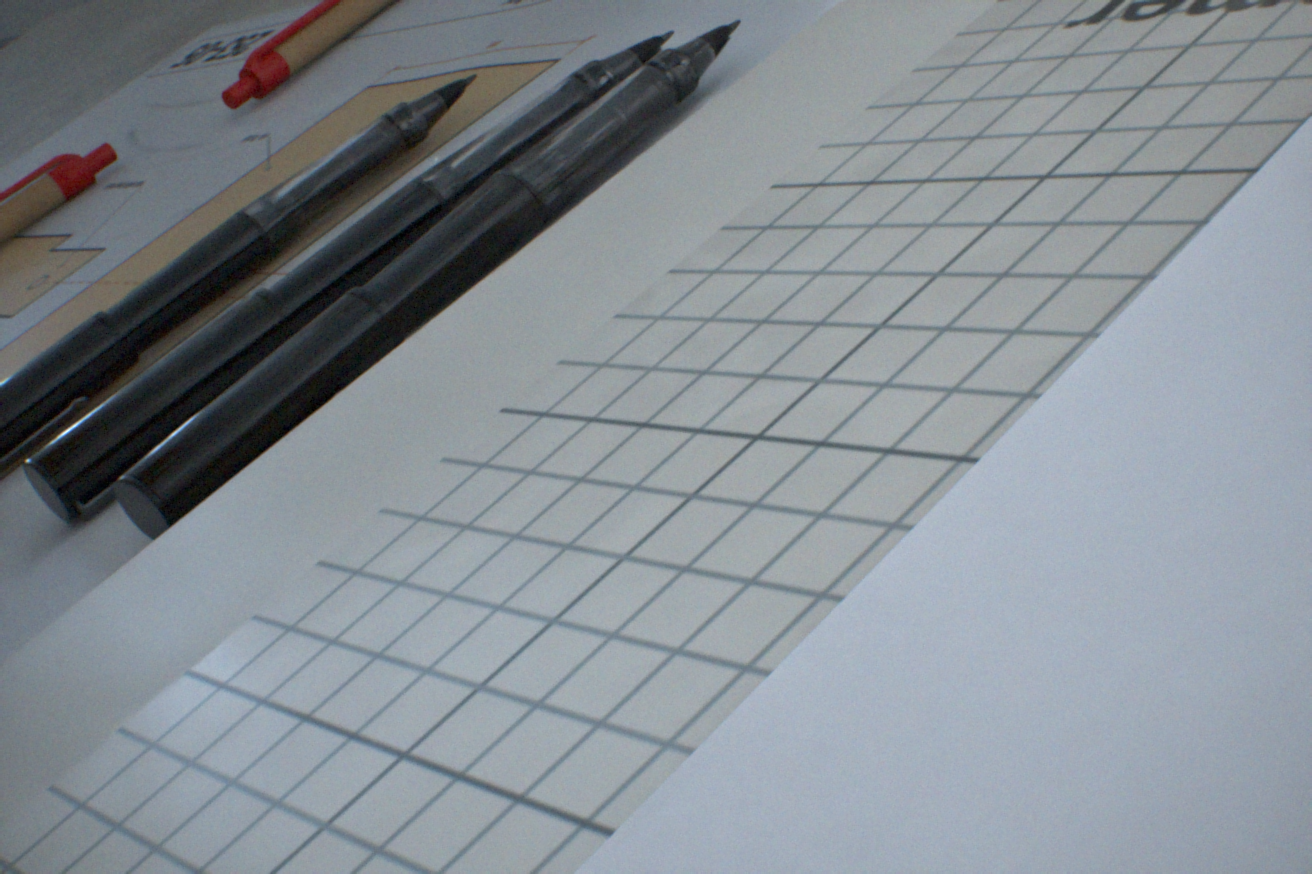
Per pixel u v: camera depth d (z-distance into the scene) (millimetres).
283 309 387
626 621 204
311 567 250
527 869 176
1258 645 154
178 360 380
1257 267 202
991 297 226
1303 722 144
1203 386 188
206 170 567
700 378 243
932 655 173
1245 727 147
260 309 386
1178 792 144
